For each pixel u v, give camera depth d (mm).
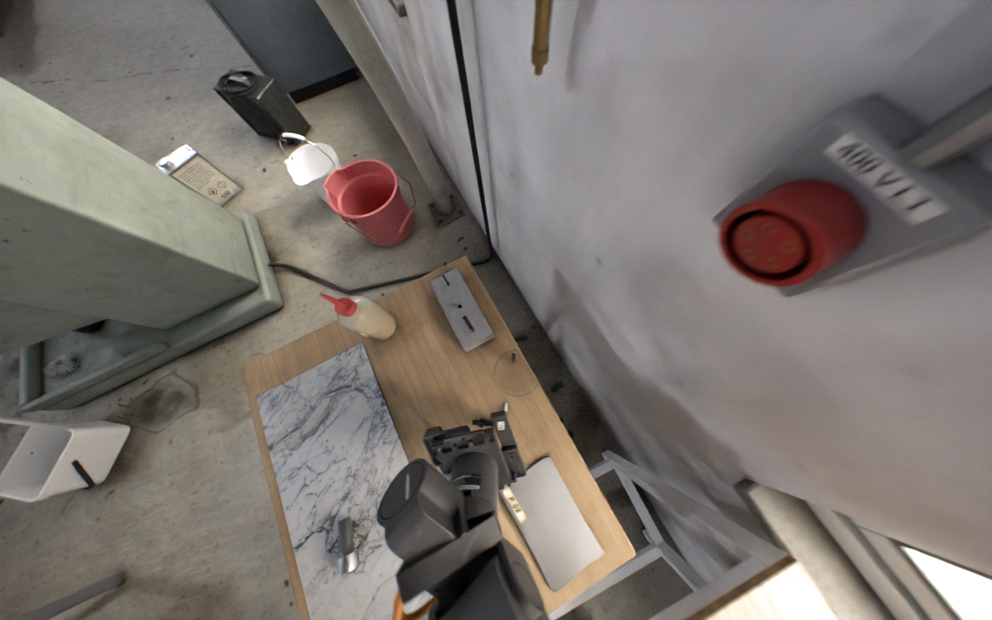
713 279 335
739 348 349
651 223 381
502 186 872
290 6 1514
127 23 2267
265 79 1540
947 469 222
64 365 1256
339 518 453
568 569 418
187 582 1094
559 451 472
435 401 505
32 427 1120
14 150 745
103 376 1237
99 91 2021
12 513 1194
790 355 294
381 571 429
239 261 1305
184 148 1456
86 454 1147
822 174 178
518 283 1361
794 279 187
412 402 506
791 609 369
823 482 333
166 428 1277
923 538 263
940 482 230
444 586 228
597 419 1217
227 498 1179
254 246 1454
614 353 713
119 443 1243
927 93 152
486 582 208
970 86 141
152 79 2039
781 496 440
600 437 1195
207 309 1329
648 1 253
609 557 425
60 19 2322
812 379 285
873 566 382
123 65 2102
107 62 2121
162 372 1359
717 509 615
